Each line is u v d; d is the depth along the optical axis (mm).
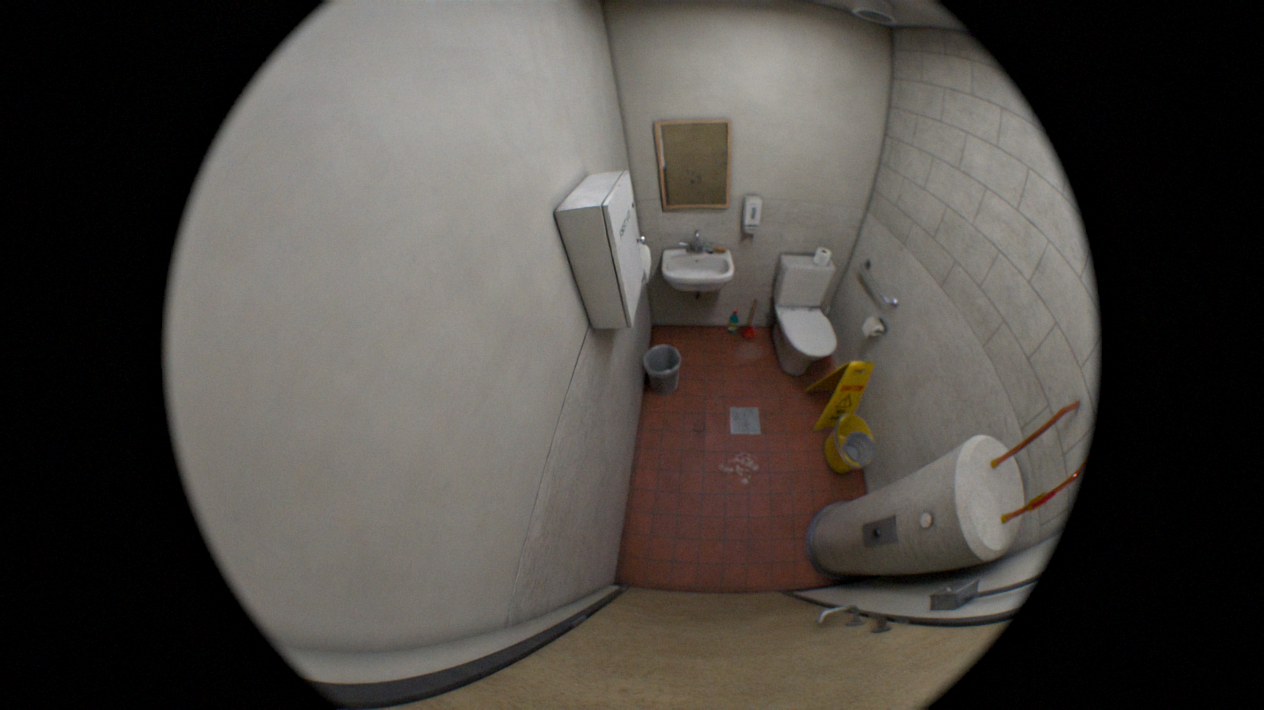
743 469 1708
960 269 725
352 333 220
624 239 840
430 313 337
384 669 104
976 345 659
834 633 387
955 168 584
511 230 514
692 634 543
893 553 617
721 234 1876
